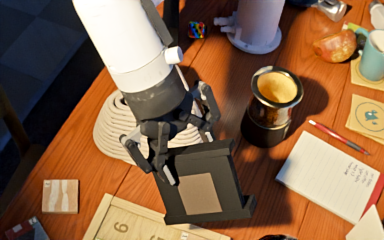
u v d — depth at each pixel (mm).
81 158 902
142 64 564
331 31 1157
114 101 863
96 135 906
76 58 2027
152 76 576
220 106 997
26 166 1217
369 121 994
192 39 1100
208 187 691
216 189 688
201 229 827
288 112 885
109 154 895
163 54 580
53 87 1930
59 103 1887
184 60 1061
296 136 970
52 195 841
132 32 541
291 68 1074
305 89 1042
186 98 648
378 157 956
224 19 1094
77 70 1990
